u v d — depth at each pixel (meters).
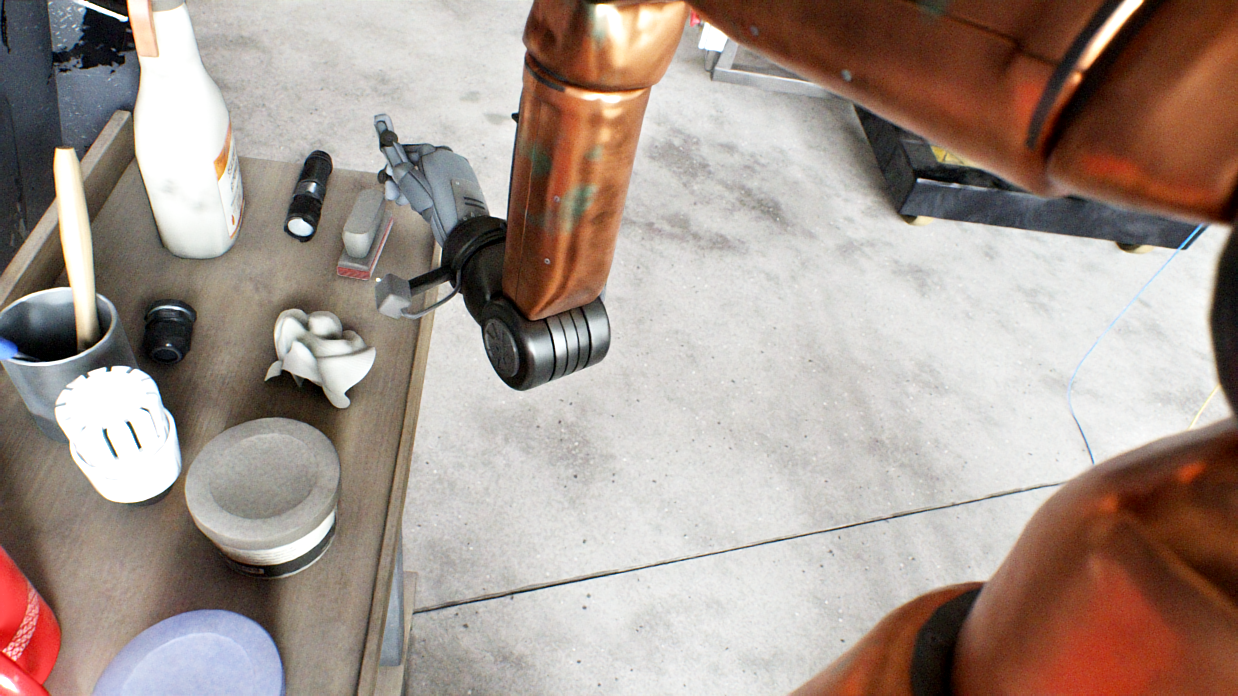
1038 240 2.476
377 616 0.491
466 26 2.703
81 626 0.465
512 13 2.822
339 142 2.168
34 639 0.424
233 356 0.609
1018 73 0.207
